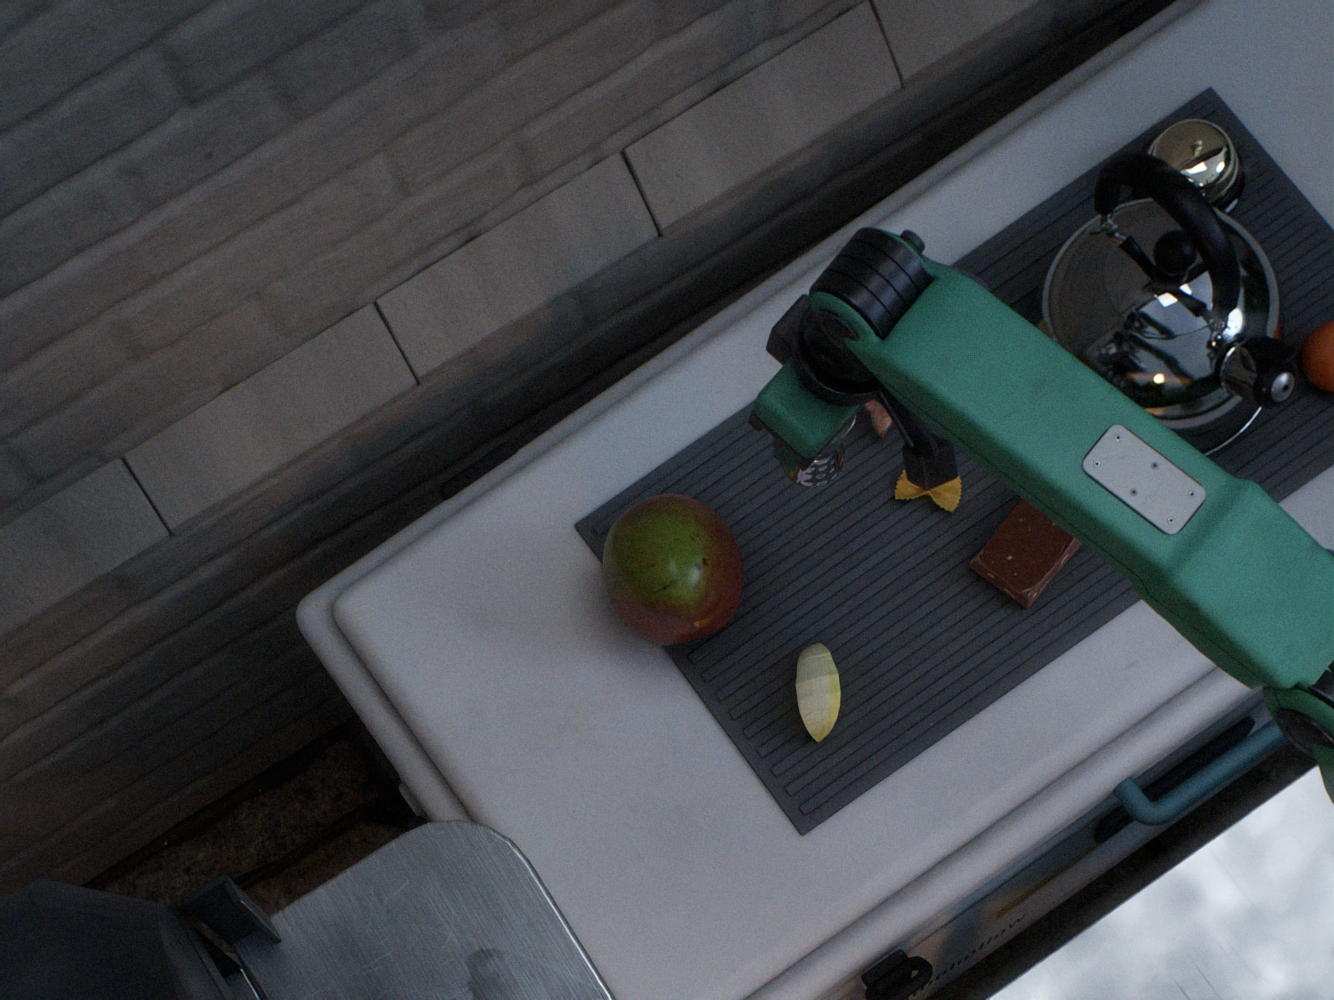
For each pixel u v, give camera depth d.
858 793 1.759
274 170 1.635
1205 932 1.740
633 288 1.949
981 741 1.763
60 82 1.443
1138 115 1.854
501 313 1.883
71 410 1.754
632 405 1.840
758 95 1.868
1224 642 1.291
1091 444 1.288
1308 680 1.287
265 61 1.533
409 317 1.861
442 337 1.876
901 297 1.305
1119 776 1.785
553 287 1.887
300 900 1.155
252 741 2.307
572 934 1.141
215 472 1.866
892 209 1.884
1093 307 1.705
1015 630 1.773
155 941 0.959
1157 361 1.696
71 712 2.047
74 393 1.736
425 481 2.045
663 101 1.836
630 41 1.739
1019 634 1.772
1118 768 1.781
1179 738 1.791
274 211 1.678
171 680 2.111
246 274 1.723
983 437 1.295
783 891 1.752
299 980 1.147
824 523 1.804
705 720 1.784
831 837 1.757
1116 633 1.771
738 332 1.845
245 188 1.635
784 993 1.764
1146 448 1.286
